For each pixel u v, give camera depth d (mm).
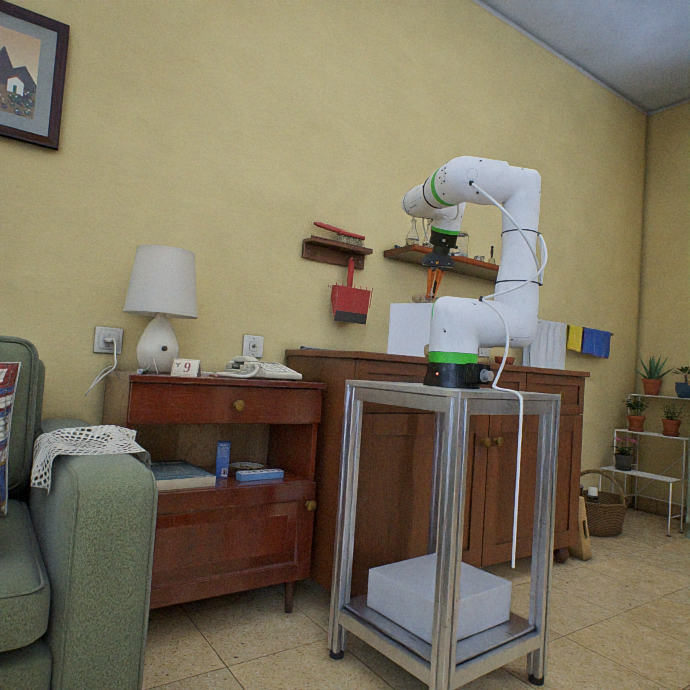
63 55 1584
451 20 2565
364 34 2266
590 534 2811
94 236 1664
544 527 1414
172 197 1802
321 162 2143
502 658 1294
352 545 1483
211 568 1522
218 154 1895
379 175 2314
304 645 1520
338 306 2110
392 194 2356
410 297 2418
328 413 1776
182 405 1468
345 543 1467
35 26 1555
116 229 1701
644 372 3538
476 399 1225
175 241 1808
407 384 1420
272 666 1404
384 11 2328
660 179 3556
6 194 1530
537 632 1404
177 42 1811
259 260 1987
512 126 2830
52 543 955
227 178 1915
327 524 1728
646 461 3482
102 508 903
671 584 2192
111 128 1691
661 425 3424
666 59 3059
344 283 2209
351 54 2227
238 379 1555
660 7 2645
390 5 2347
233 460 1902
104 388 1681
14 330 1542
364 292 2172
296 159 2077
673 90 3371
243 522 1574
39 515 1137
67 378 1621
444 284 2542
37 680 866
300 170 2088
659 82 3294
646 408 3509
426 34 2472
